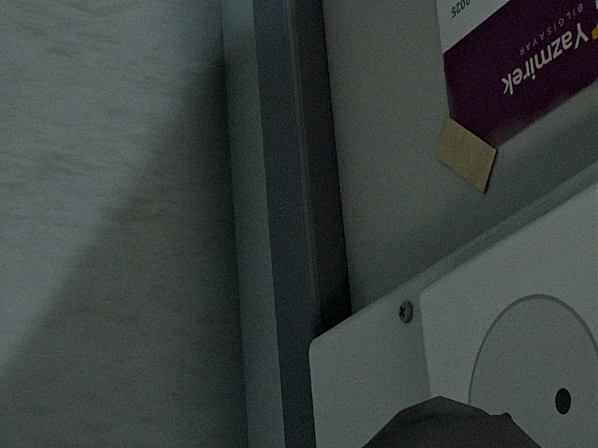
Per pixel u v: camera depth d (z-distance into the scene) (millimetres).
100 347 595
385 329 376
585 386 283
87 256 609
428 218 424
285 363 468
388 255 443
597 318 283
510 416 305
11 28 637
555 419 291
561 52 372
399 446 63
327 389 402
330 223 471
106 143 636
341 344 397
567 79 368
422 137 432
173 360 608
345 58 485
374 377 378
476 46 410
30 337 583
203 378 611
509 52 394
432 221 421
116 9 667
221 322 626
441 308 335
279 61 500
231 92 671
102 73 649
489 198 395
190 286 626
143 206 632
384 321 377
